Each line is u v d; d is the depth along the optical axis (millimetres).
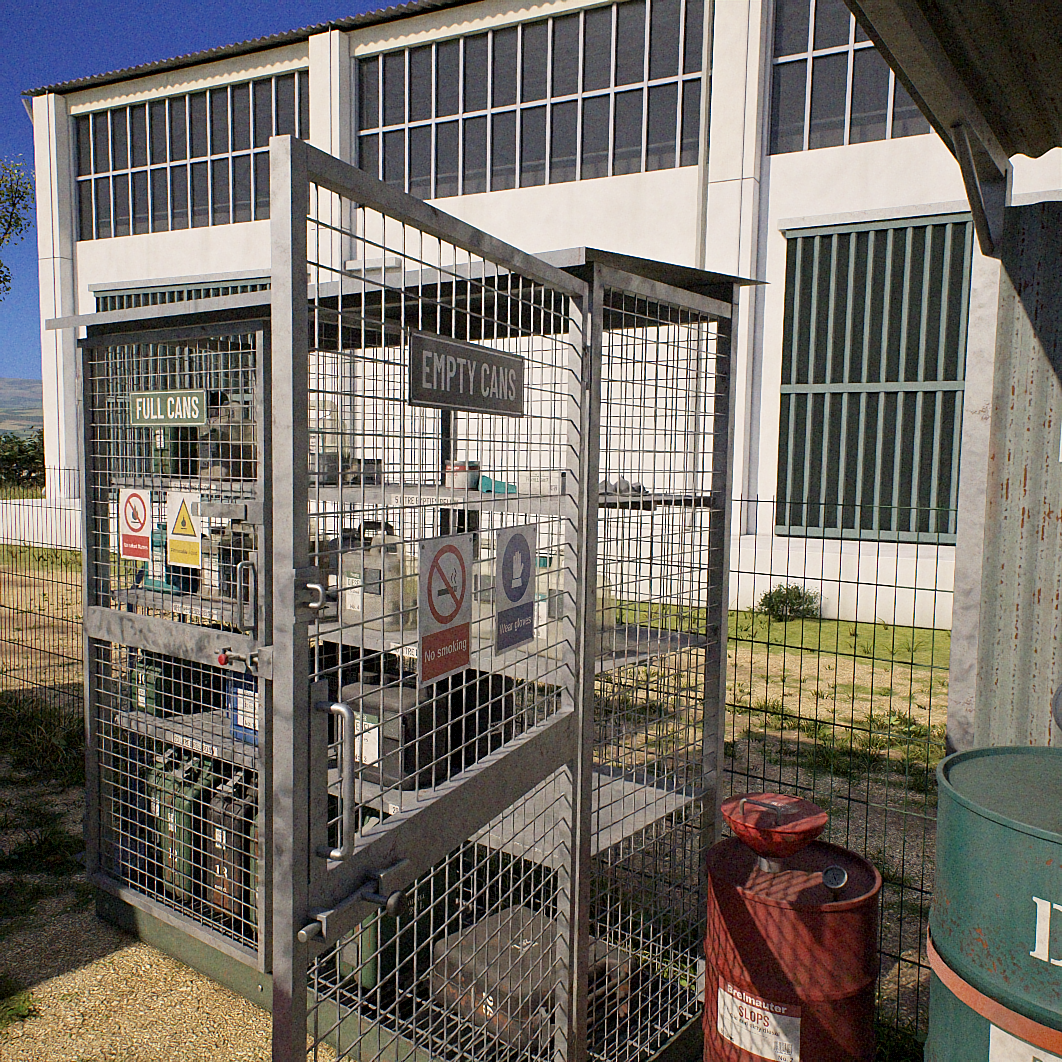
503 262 1612
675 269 2226
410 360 1364
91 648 3234
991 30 1732
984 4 1661
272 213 1096
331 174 1151
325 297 2487
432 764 1488
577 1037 2122
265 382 2607
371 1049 2529
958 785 1861
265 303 2465
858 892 2161
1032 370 2128
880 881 2185
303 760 1155
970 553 2225
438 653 1481
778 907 2082
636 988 2562
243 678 2762
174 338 2834
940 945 1824
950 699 2268
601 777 2722
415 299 2297
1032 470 2142
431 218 1369
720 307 2448
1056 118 2016
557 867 2014
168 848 3221
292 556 1118
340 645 1252
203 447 3112
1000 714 2216
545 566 2354
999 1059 1688
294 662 1129
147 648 3011
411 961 2770
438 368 1439
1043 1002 1620
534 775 1819
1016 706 2185
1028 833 1624
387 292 2352
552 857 1987
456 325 3068
